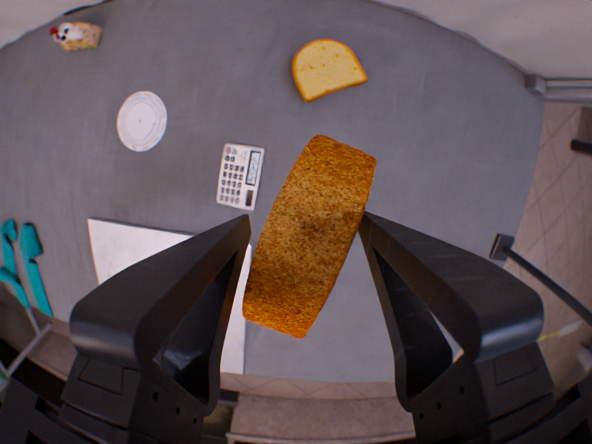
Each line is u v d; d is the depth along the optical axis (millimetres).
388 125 395
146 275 56
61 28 230
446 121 389
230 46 345
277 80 369
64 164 400
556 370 2110
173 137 397
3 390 795
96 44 310
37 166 395
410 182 429
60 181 412
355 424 1547
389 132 399
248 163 409
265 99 380
